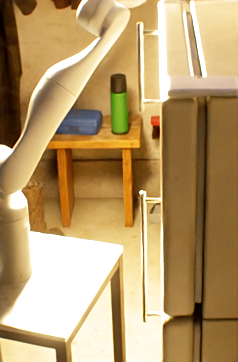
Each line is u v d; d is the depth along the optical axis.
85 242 2.099
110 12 1.815
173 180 1.151
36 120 1.799
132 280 3.307
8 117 3.770
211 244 1.196
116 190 3.937
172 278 1.226
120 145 3.494
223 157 1.132
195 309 1.313
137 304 3.154
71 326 1.777
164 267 1.221
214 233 1.188
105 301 3.178
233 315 1.253
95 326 3.033
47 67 3.692
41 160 3.897
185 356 1.293
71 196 3.791
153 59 3.657
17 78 3.667
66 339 1.751
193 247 1.203
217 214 1.173
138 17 3.571
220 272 1.218
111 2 1.830
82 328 3.024
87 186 3.932
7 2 3.462
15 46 3.581
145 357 2.859
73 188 3.882
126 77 3.701
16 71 3.646
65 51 3.654
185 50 1.300
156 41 3.618
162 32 1.401
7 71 3.687
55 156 3.894
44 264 2.009
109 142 3.490
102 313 3.107
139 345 2.922
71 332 1.778
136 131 3.570
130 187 3.606
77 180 3.920
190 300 1.244
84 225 3.725
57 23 3.596
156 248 3.526
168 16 1.489
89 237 3.627
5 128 3.787
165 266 1.219
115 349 2.205
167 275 1.225
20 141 1.793
